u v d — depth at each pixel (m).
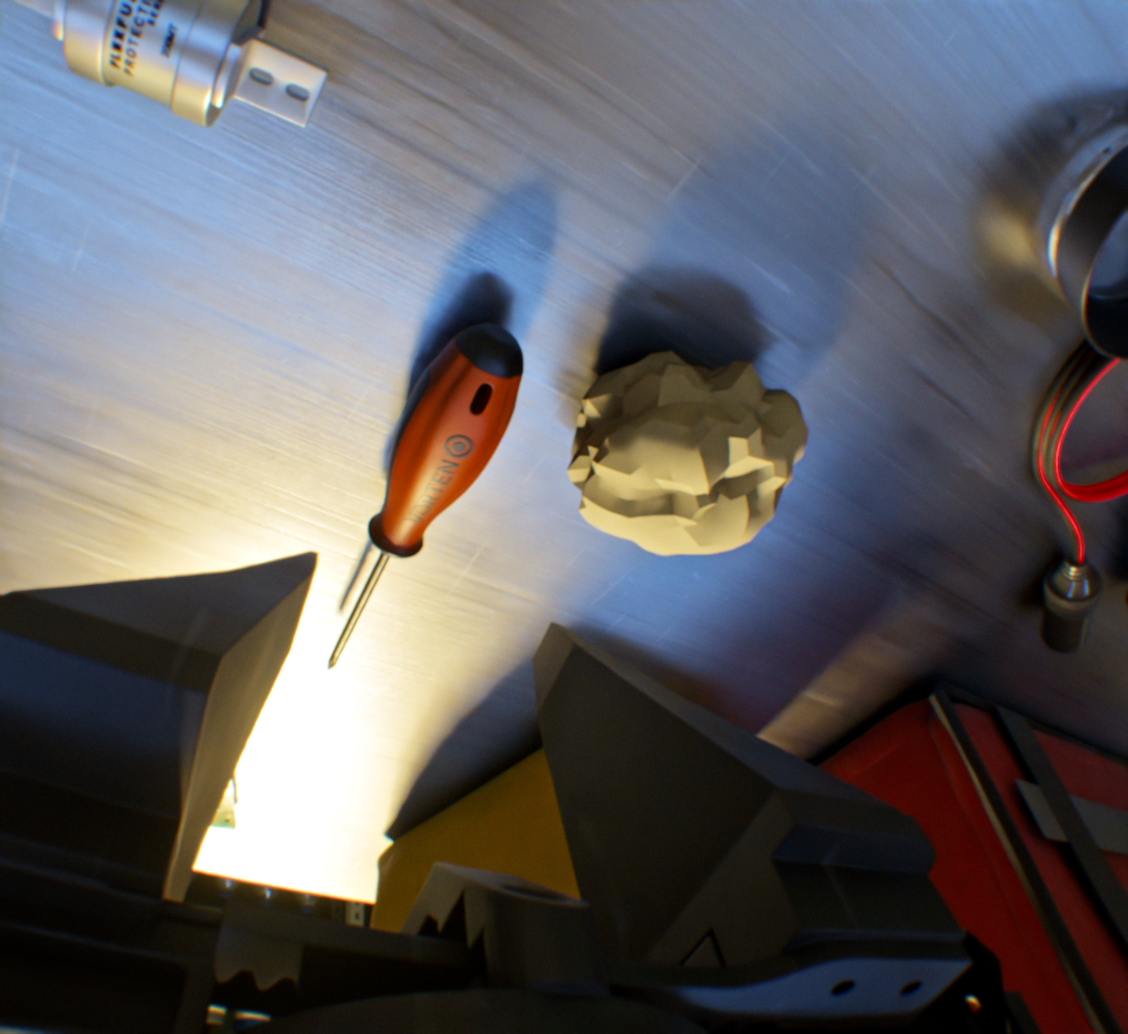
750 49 0.160
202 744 0.075
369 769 0.342
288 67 0.138
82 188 0.162
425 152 0.169
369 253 0.184
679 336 0.211
